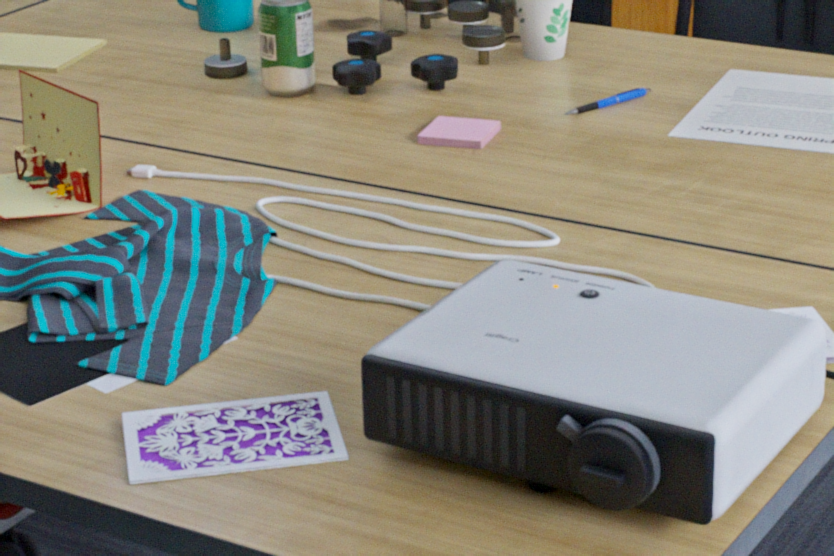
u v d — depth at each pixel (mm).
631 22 4052
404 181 2096
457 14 2583
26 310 1798
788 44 2855
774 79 2401
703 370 1424
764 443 1416
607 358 1448
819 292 1784
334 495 1455
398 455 1512
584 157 2152
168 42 2643
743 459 1383
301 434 1544
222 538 1400
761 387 1405
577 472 1377
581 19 3026
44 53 2585
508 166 2131
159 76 2493
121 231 1974
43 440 1552
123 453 1527
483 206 2025
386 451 1518
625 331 1493
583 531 1395
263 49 2376
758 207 1992
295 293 1817
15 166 2133
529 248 1905
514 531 1398
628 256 1879
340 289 1823
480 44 2464
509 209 2009
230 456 1514
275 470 1494
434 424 1457
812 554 2776
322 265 1880
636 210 1994
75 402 1615
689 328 1494
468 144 2190
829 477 2985
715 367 1428
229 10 2668
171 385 1640
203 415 1577
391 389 1467
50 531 2900
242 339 1724
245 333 1736
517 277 1598
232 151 2206
